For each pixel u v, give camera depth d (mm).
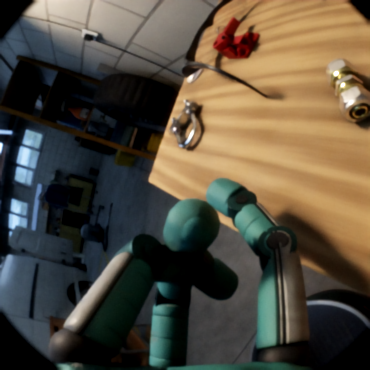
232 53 227
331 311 430
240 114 208
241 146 195
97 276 3673
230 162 202
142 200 2510
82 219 6190
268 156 165
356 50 103
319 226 113
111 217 3569
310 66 143
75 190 4946
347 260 90
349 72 94
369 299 432
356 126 104
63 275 2648
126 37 723
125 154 3131
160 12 524
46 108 1318
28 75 1334
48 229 5799
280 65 174
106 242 3431
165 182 304
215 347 990
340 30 115
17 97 1293
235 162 197
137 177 2883
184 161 276
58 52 942
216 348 981
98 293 54
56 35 724
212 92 265
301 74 151
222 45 226
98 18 586
